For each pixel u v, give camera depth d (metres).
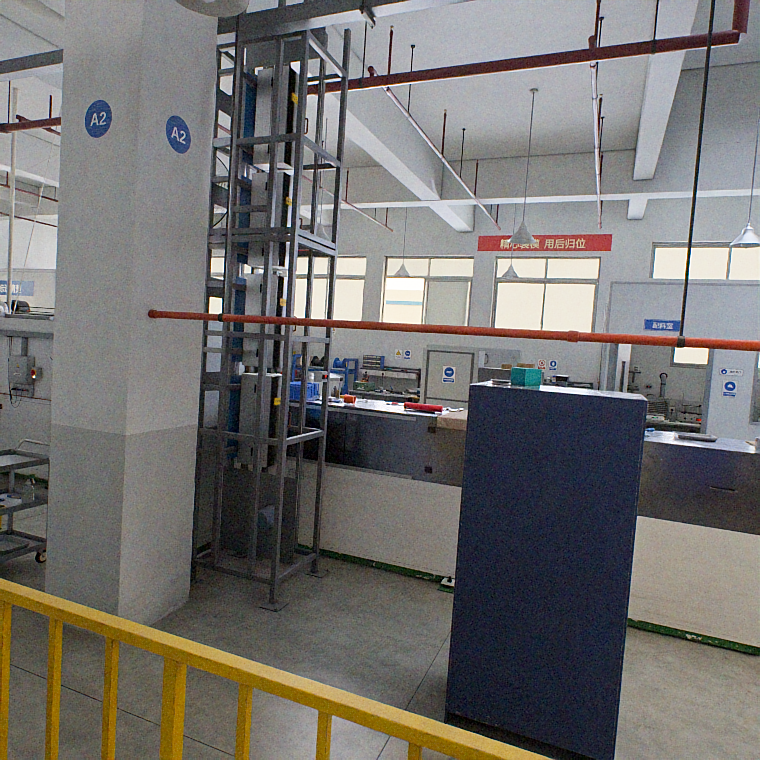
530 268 10.590
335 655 3.202
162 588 3.477
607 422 2.365
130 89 3.027
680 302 6.835
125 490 3.142
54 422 3.316
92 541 3.223
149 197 3.123
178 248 3.362
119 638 1.264
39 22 5.424
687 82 7.381
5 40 5.390
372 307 11.681
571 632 2.443
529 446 2.490
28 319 6.252
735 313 6.620
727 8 6.074
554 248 10.273
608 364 7.151
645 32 4.922
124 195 3.063
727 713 2.907
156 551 3.402
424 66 5.776
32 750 2.342
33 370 6.150
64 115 3.220
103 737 1.303
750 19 6.238
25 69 4.260
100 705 2.647
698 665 3.355
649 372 9.733
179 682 1.220
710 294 6.712
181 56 3.257
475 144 7.860
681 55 4.491
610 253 9.920
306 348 4.263
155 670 2.948
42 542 4.218
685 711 2.901
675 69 4.710
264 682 1.118
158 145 3.152
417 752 1.007
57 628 1.362
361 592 4.035
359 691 2.886
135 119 3.020
